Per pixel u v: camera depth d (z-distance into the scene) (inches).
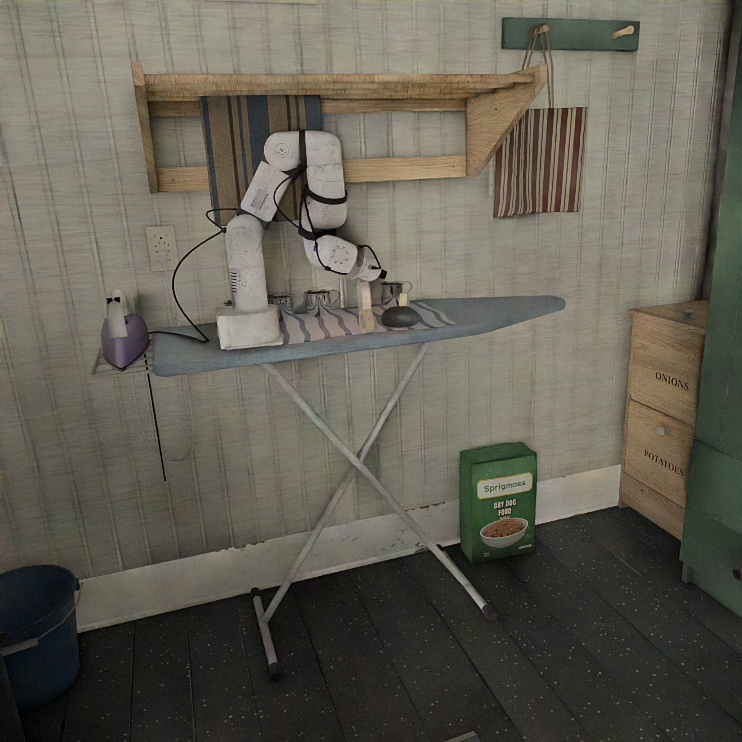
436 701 60.76
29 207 60.20
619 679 62.27
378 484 68.45
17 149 58.62
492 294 78.58
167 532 73.53
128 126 60.98
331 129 67.05
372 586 78.22
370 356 75.62
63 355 64.73
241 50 62.29
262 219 58.38
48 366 64.56
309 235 56.76
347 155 68.32
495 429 84.27
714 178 84.45
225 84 52.67
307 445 76.18
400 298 65.07
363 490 80.37
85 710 61.78
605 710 58.82
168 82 48.29
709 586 73.56
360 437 78.16
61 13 56.87
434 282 75.64
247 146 60.80
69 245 62.16
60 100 58.64
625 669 63.48
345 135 67.68
